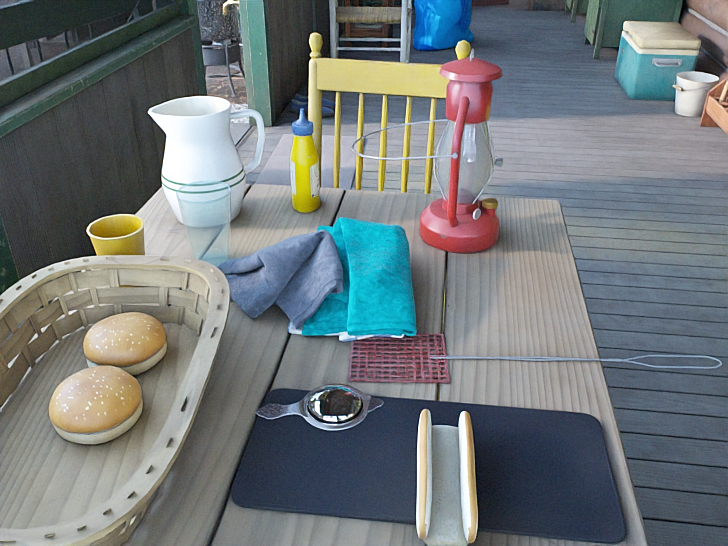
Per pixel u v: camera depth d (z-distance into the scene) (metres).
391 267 0.936
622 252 2.618
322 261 0.923
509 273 1.034
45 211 1.749
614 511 0.650
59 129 1.787
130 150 2.189
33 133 1.677
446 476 0.667
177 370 0.830
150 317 0.853
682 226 2.805
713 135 3.741
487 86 0.998
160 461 0.598
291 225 1.171
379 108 4.154
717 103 3.655
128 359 0.801
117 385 0.736
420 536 0.604
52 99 1.694
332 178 3.213
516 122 3.930
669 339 2.140
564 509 0.652
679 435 1.781
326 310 0.905
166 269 0.902
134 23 2.231
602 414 0.770
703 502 1.594
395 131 3.798
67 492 0.669
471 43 5.650
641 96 4.287
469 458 0.648
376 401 0.780
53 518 0.643
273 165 3.352
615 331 2.176
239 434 0.743
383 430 0.742
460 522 0.622
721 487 1.633
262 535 0.632
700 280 2.442
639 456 1.718
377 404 0.776
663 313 2.263
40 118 1.701
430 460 0.650
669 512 1.570
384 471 0.692
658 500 1.599
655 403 1.886
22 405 0.777
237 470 0.704
